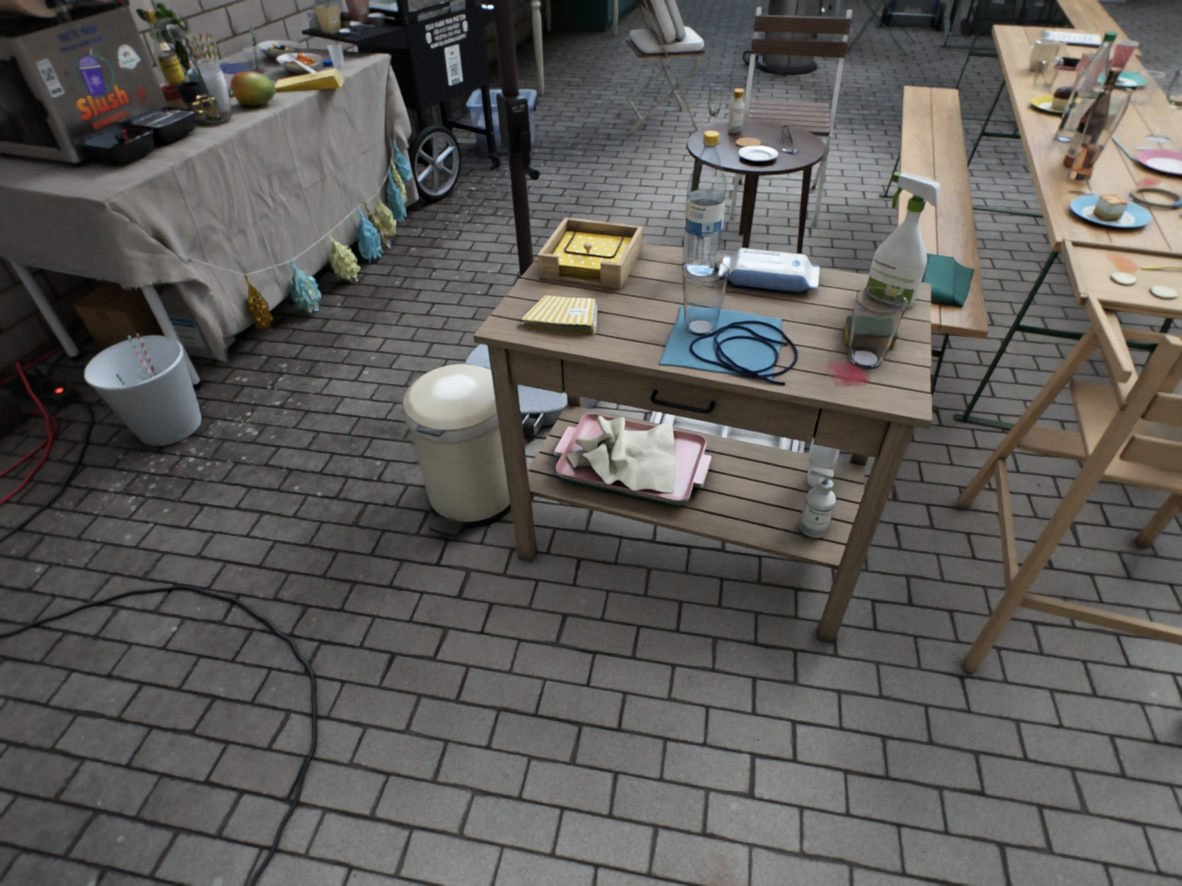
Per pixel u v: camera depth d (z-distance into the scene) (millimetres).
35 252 2343
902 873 1418
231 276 2617
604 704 1689
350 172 3124
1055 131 2285
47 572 2014
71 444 2415
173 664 1791
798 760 1584
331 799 1542
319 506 2180
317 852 1466
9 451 2395
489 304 3018
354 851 1466
